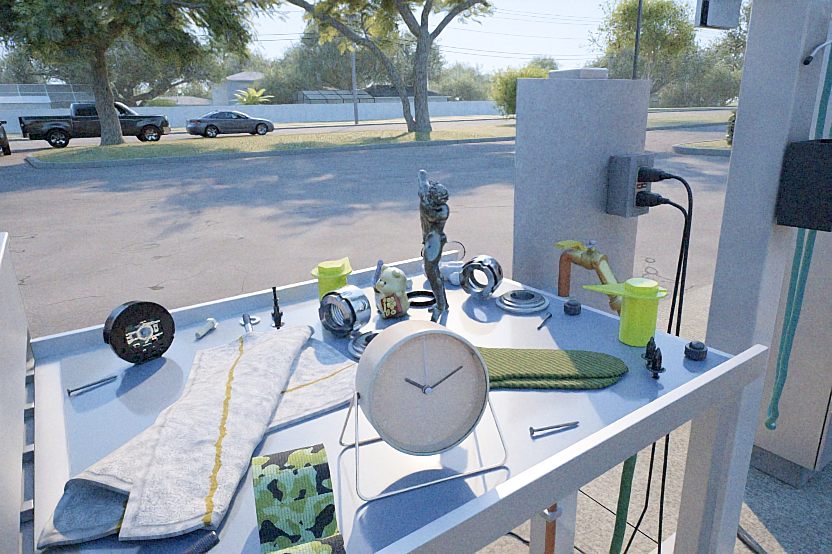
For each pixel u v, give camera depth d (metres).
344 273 0.745
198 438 0.446
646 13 29.462
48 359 0.666
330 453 0.463
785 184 0.996
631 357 0.623
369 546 0.363
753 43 1.009
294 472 0.359
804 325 1.595
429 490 0.415
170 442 0.438
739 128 1.057
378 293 0.787
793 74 0.966
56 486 0.435
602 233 1.095
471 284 0.851
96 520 0.383
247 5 22.358
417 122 22.844
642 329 0.641
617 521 0.964
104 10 15.894
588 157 1.017
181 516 0.378
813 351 1.589
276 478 0.354
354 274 0.906
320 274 0.743
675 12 28.715
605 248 1.113
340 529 0.378
